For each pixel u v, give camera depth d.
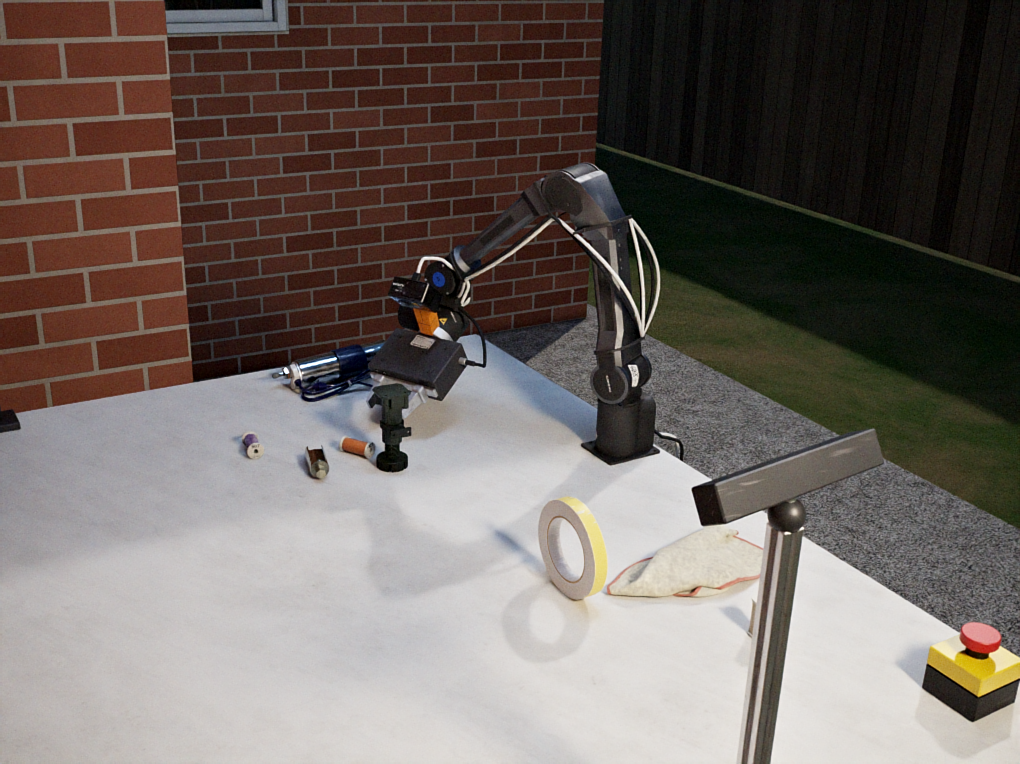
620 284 1.615
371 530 1.524
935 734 1.172
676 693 1.223
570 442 1.796
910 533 3.455
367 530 1.524
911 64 6.908
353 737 1.143
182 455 1.713
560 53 4.683
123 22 2.237
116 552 1.452
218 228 4.223
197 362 4.357
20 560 1.428
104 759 1.101
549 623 1.337
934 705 1.216
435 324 1.811
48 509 1.549
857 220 7.485
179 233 2.432
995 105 6.452
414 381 1.774
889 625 1.353
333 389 1.964
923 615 1.375
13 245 2.275
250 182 4.225
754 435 4.079
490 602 1.374
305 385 1.942
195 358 4.348
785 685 1.241
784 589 0.865
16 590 1.365
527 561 1.463
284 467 1.687
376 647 1.283
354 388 1.971
